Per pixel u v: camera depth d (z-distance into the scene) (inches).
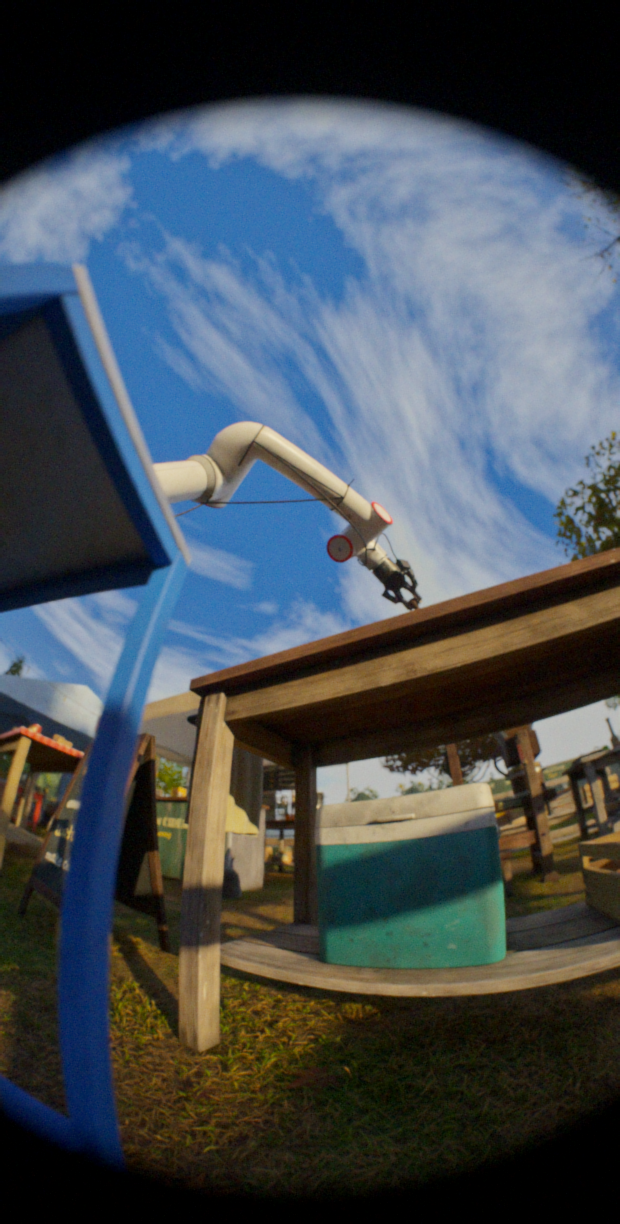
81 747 283.94
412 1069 9.02
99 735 7.49
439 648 21.78
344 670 24.88
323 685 25.11
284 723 37.29
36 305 3.27
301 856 34.52
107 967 4.57
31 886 30.26
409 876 18.41
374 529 30.67
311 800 38.56
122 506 9.98
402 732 38.15
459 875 16.87
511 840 66.99
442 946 14.58
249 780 38.12
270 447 24.81
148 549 10.67
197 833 22.46
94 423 6.63
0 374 4.99
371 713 34.92
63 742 70.22
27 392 5.82
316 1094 7.55
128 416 7.46
